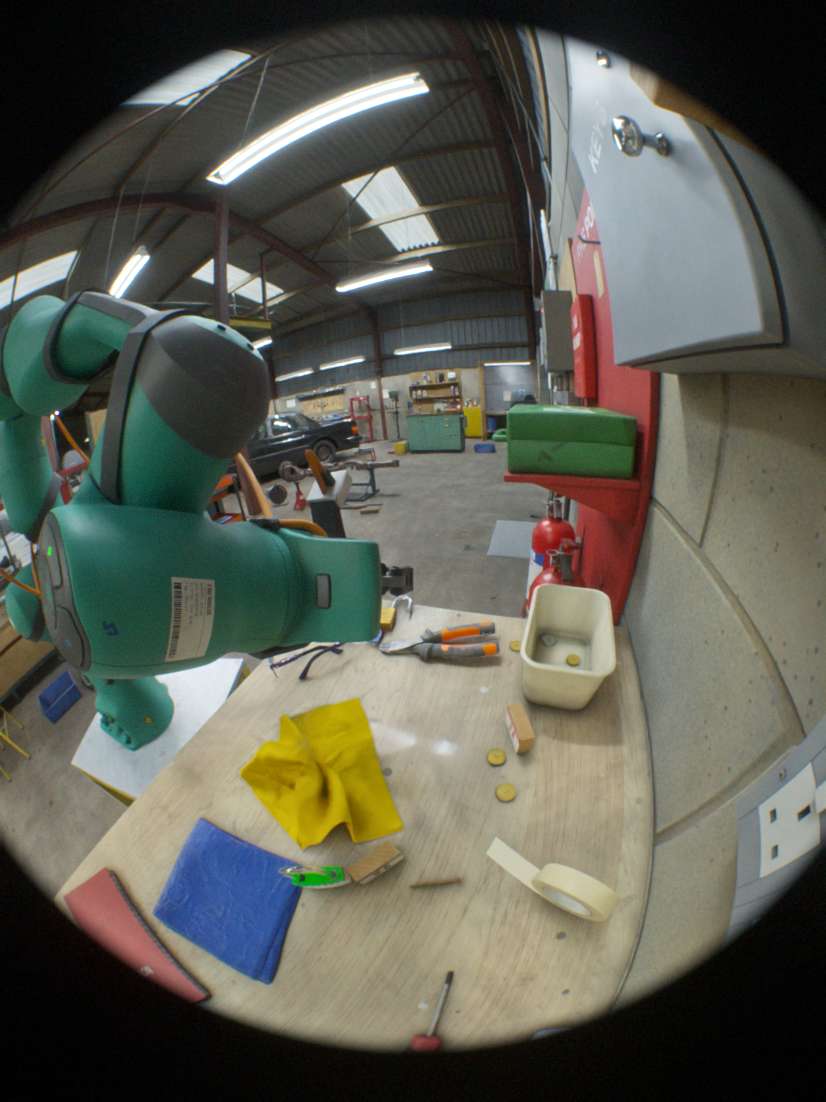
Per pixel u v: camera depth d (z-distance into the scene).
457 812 0.245
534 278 4.025
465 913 0.137
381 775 0.294
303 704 0.395
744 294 0.054
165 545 0.108
